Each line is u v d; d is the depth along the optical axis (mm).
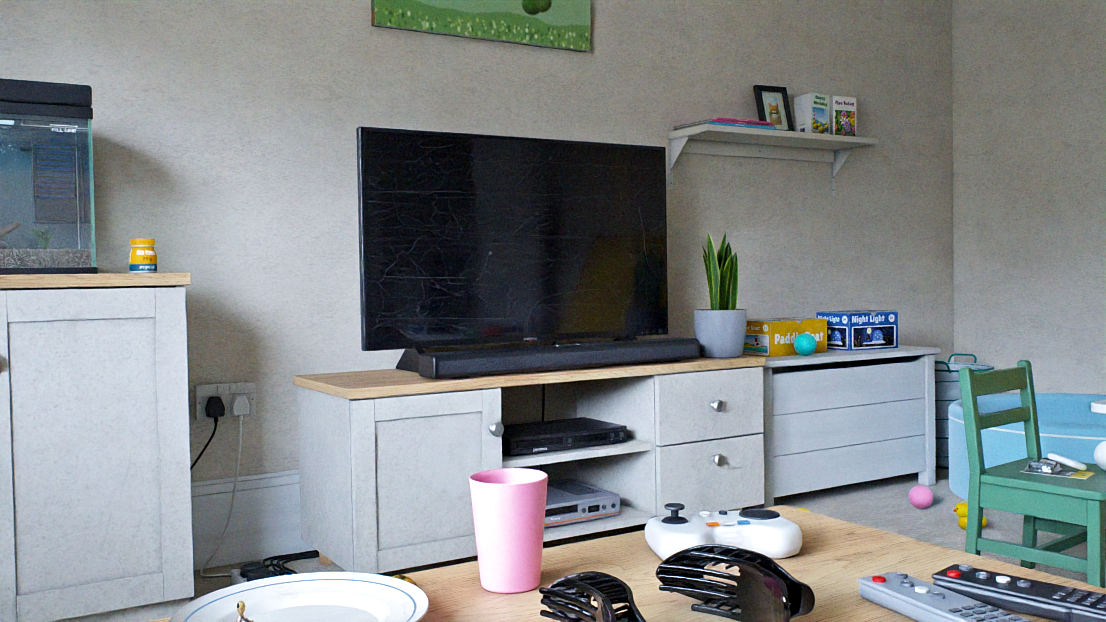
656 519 1011
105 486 1980
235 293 2531
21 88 1922
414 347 2527
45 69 2298
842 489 3265
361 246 2458
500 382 2365
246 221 2542
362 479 2189
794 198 3545
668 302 3257
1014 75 3758
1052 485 2046
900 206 3839
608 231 2839
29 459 1909
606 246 2836
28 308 1897
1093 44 3497
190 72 2465
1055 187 3632
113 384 1985
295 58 2601
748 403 2777
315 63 2629
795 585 774
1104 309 3492
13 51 2264
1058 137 3617
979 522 2186
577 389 2949
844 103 3469
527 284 2703
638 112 3181
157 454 2030
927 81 3909
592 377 2503
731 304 2838
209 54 2488
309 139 2624
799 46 3546
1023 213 3743
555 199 2745
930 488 3257
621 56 3143
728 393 2738
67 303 1932
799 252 3562
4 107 1908
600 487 2859
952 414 3172
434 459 2288
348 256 2685
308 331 2631
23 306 1893
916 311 3897
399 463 2243
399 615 786
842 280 3679
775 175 3495
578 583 745
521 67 2955
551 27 2966
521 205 2689
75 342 1948
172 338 2034
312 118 2628
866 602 841
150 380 2021
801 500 3117
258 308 2562
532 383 2412
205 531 2484
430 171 2548
